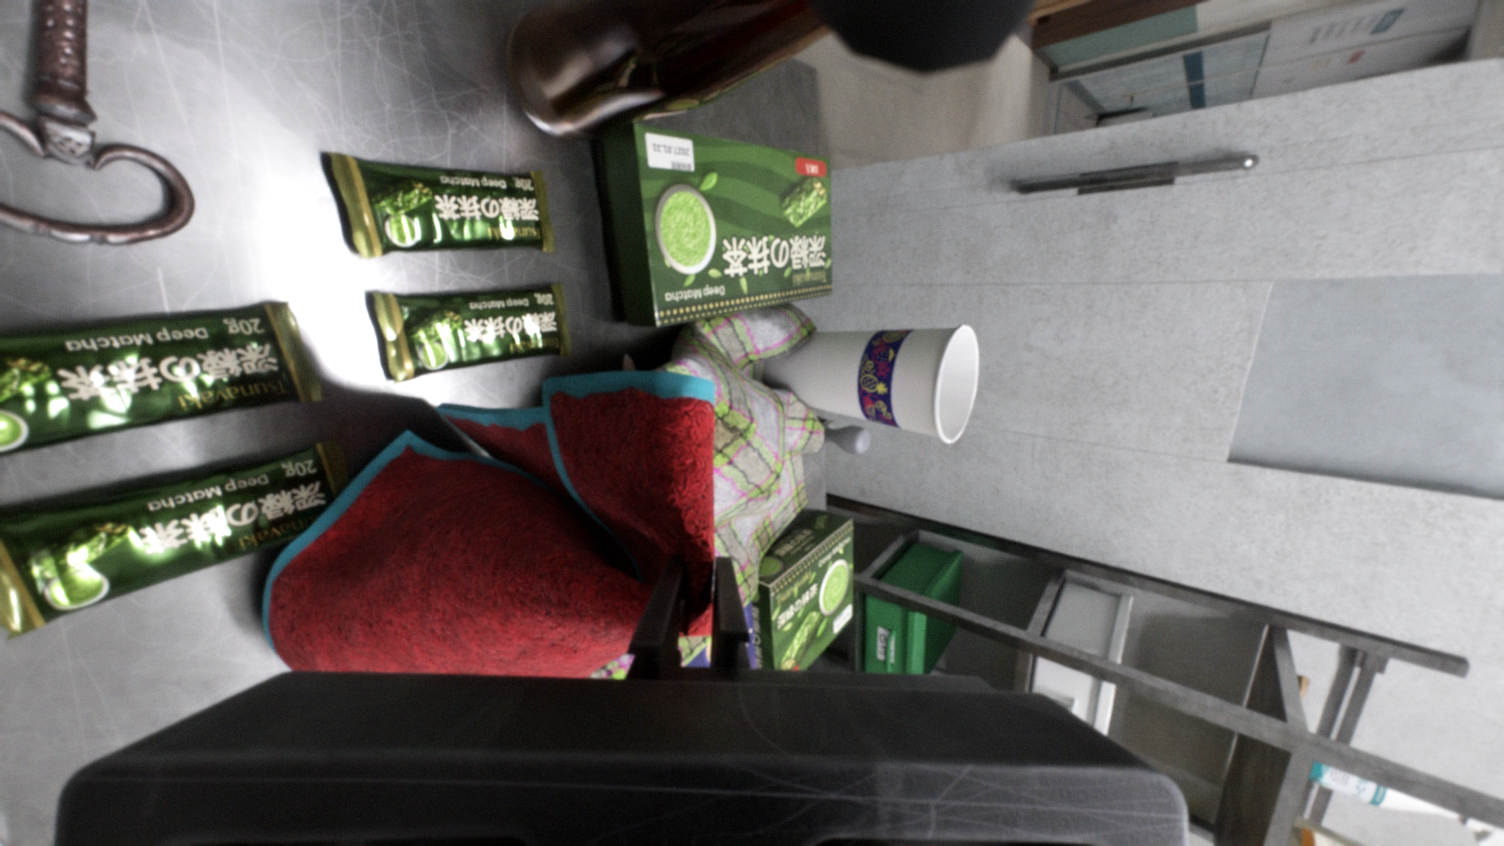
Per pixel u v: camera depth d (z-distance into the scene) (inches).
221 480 8.31
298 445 9.33
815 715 2.38
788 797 1.99
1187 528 46.72
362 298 9.71
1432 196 34.26
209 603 8.81
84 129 6.94
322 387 9.46
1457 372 36.87
